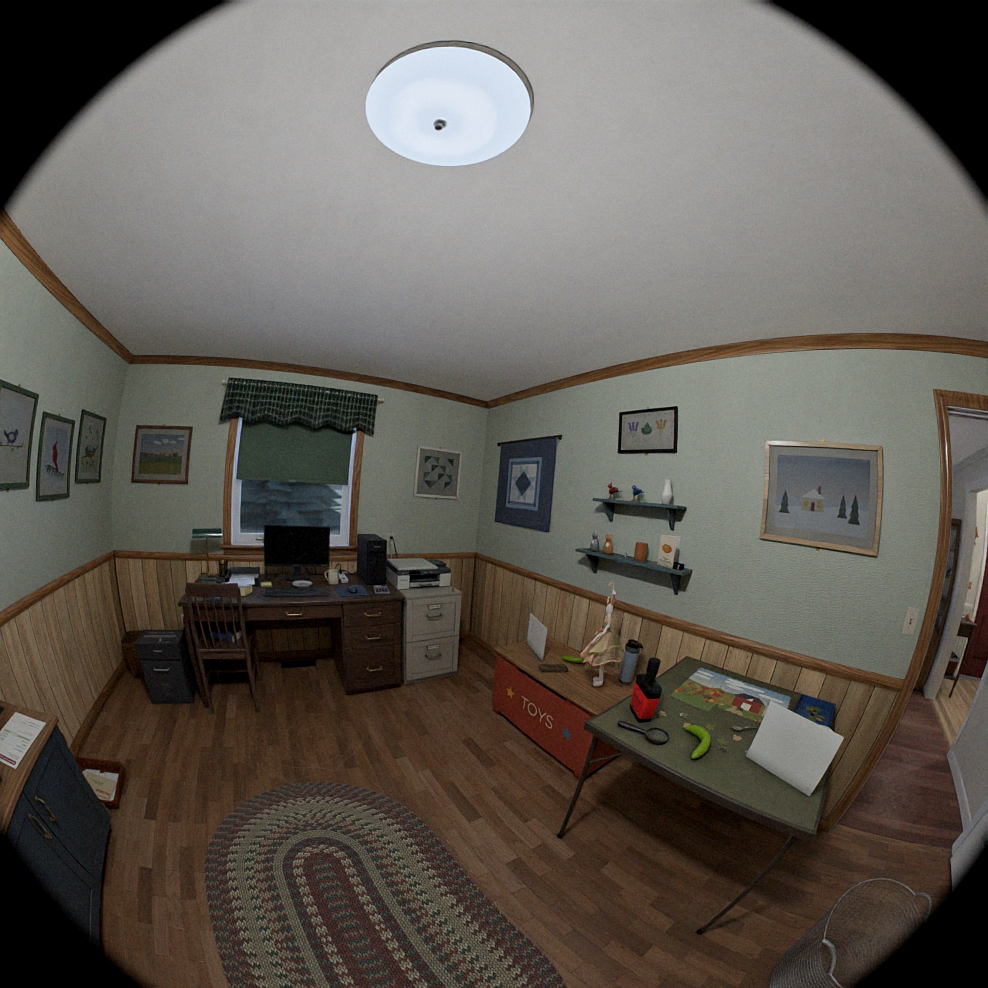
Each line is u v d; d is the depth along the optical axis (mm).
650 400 1752
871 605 761
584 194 627
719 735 824
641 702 972
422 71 203
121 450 1336
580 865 863
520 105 313
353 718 1769
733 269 759
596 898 680
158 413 1499
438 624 2393
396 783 1303
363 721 1762
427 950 436
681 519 1609
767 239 548
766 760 614
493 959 422
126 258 441
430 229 835
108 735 691
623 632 1877
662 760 755
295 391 2079
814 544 1012
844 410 866
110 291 547
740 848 738
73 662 668
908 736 767
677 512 1630
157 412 1492
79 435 821
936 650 1062
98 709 773
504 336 1691
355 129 372
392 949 413
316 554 2226
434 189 644
